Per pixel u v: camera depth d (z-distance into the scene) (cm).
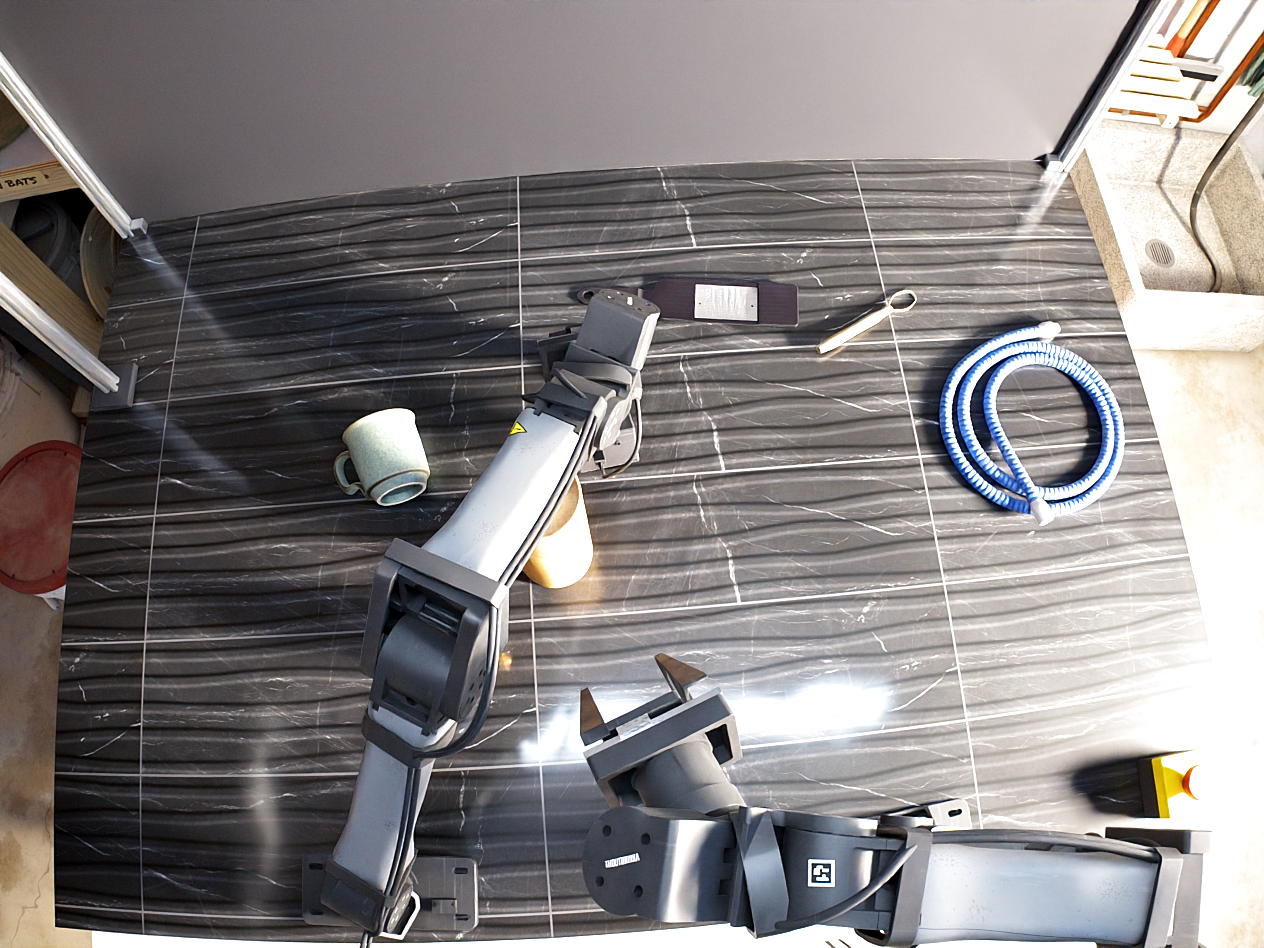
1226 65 175.7
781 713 89.7
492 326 104.9
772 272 107.9
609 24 89.1
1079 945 156.7
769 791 87.0
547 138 106.2
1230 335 194.8
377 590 59.6
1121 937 42.8
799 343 104.5
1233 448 195.0
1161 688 90.3
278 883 82.8
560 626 92.7
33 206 183.1
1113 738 88.5
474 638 58.6
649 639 92.3
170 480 97.8
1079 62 96.3
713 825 45.8
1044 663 91.4
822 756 88.2
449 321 105.2
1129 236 210.7
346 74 91.4
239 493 97.4
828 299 106.7
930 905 43.1
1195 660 91.4
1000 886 43.7
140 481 97.7
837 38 93.0
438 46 89.4
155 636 91.4
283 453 99.1
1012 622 93.0
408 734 63.4
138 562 94.3
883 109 105.0
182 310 105.9
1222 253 210.2
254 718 88.6
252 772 86.6
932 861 43.9
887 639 92.4
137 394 101.7
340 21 83.9
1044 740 88.6
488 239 109.3
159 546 95.0
